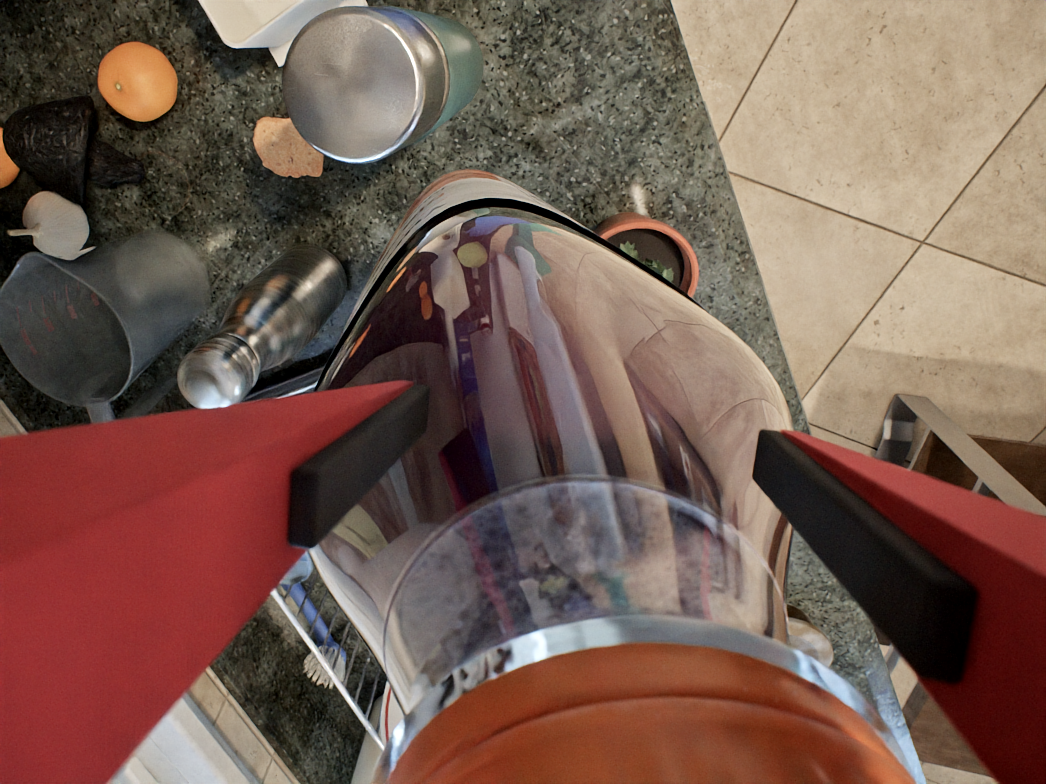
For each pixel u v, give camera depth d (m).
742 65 1.221
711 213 0.494
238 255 0.594
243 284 0.606
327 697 0.847
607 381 0.072
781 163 1.278
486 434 0.069
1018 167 1.201
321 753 0.799
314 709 0.815
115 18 0.524
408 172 0.528
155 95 0.502
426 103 0.283
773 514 0.073
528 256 0.087
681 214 0.498
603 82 0.470
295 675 0.805
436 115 0.322
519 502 0.064
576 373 0.072
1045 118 1.162
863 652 0.641
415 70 0.270
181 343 0.650
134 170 0.559
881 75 1.183
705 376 0.083
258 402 0.051
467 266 0.088
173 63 0.530
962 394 1.397
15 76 0.564
